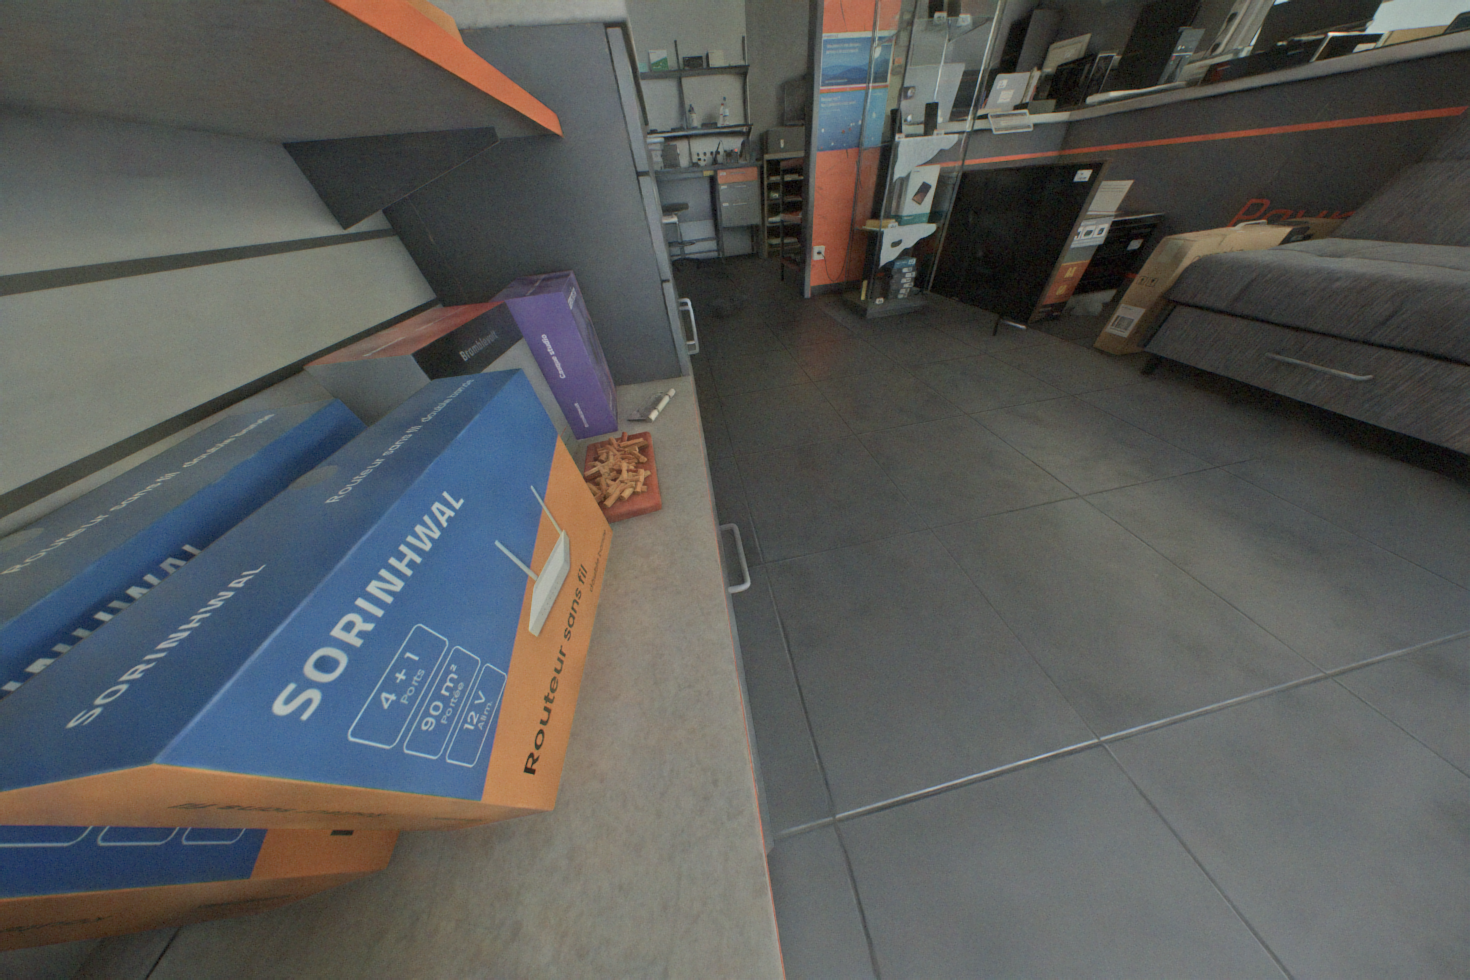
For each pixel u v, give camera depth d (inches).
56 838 4.25
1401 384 32.44
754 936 6.60
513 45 15.23
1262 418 42.60
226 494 6.50
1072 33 135.24
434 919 7.07
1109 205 61.42
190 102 8.79
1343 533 29.73
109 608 4.99
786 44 134.85
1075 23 133.76
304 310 13.32
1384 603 25.16
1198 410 44.89
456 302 21.03
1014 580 28.80
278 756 3.74
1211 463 37.38
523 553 8.50
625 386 26.39
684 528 14.76
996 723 21.57
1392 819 17.36
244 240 11.86
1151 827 17.78
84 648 3.89
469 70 8.97
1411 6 76.51
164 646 3.83
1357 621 24.39
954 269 78.38
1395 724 20.08
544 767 8.08
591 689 10.17
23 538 5.50
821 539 33.64
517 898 7.20
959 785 19.55
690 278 140.47
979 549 31.37
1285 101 53.38
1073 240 56.00
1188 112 63.14
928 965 15.22
